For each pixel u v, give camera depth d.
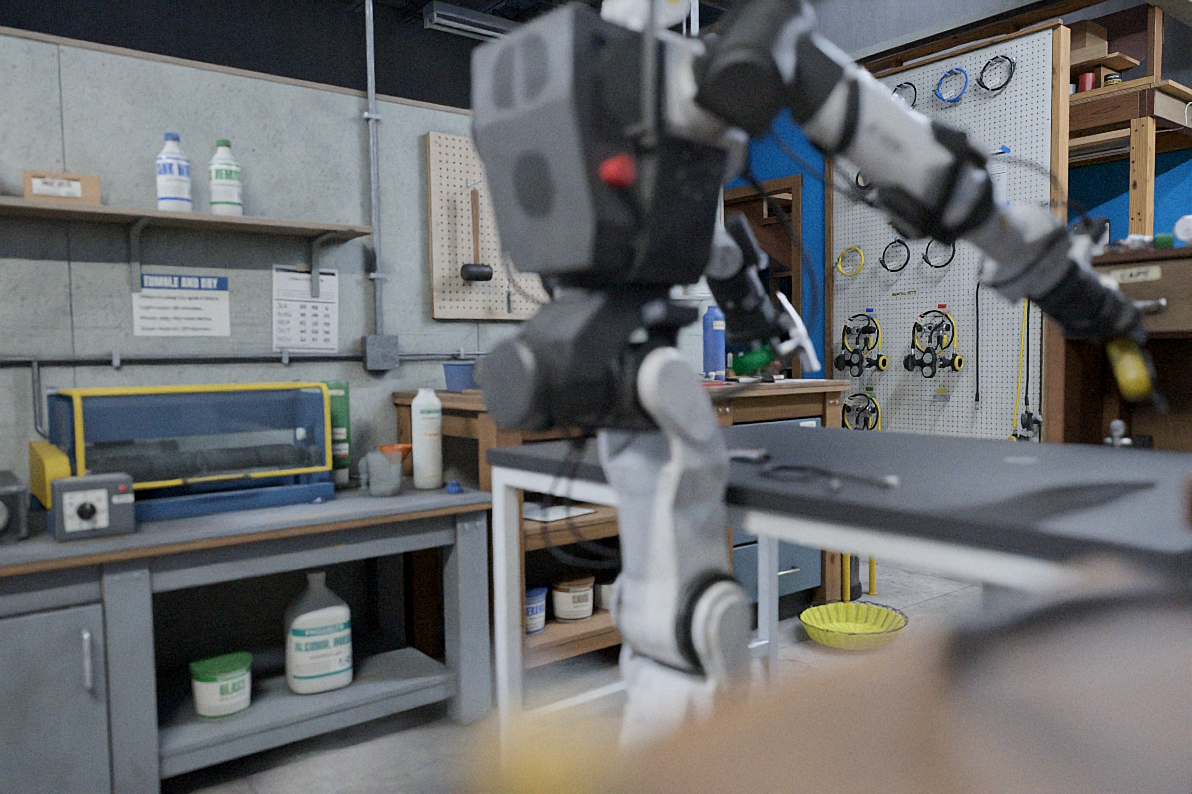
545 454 1.720
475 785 0.117
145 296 2.417
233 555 2.000
